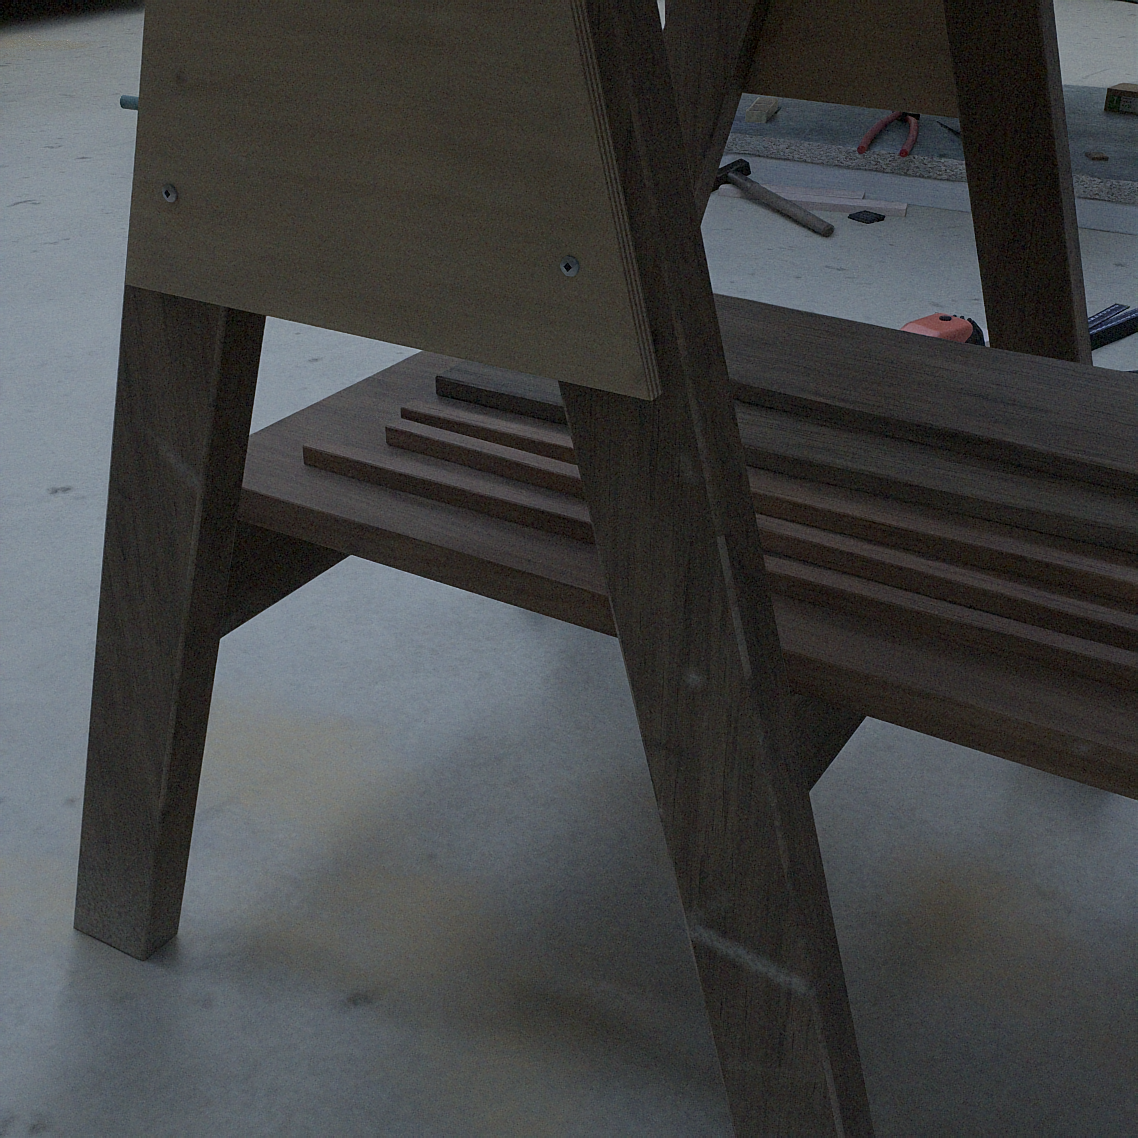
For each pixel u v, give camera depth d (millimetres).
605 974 806
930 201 2173
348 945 824
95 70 3034
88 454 1391
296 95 517
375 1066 749
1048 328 877
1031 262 867
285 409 1490
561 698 1041
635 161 474
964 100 850
